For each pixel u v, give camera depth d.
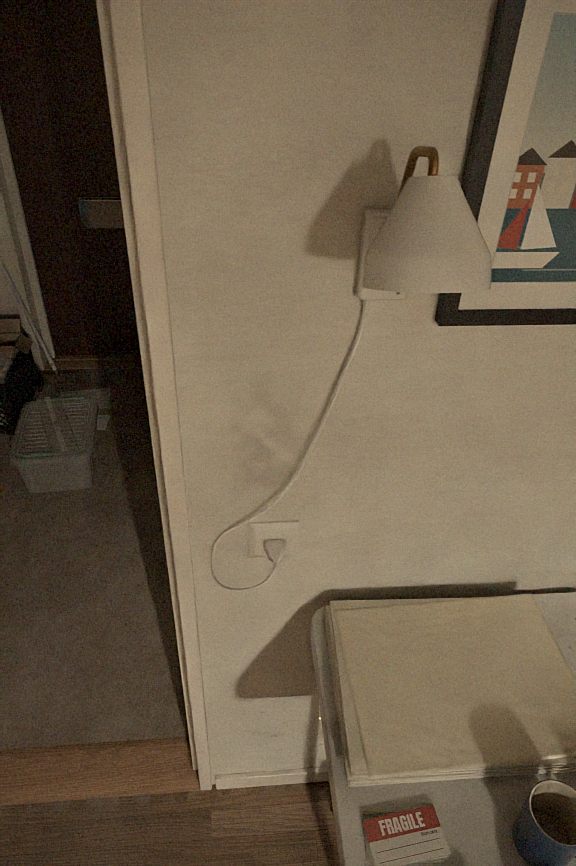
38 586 2.100
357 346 0.866
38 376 2.936
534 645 1.084
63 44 2.409
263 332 0.840
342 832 0.879
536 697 1.009
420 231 0.569
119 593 2.088
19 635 1.952
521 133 0.697
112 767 1.648
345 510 1.059
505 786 0.935
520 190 0.736
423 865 0.851
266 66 0.652
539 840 0.811
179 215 0.737
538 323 0.845
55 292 3.011
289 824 1.560
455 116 0.697
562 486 1.068
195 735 1.445
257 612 1.207
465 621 1.118
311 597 1.193
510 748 0.943
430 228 0.567
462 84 0.678
